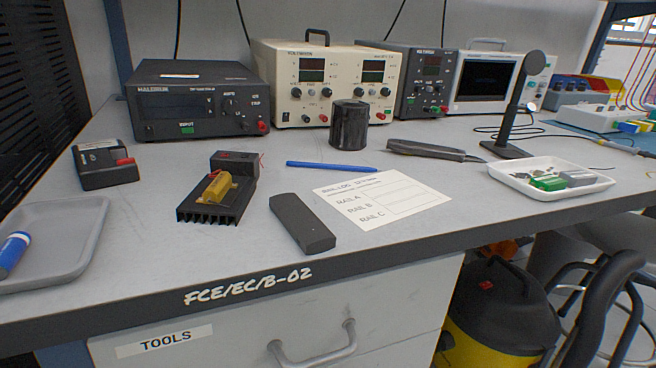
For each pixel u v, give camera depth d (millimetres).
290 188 419
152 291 250
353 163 508
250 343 363
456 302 865
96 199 338
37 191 372
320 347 413
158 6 789
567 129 784
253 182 393
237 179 396
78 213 332
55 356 296
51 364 298
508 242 1448
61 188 381
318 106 633
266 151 530
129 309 247
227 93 532
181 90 504
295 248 309
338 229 342
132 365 316
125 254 286
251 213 359
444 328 902
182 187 402
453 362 890
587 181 465
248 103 551
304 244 296
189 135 537
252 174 406
